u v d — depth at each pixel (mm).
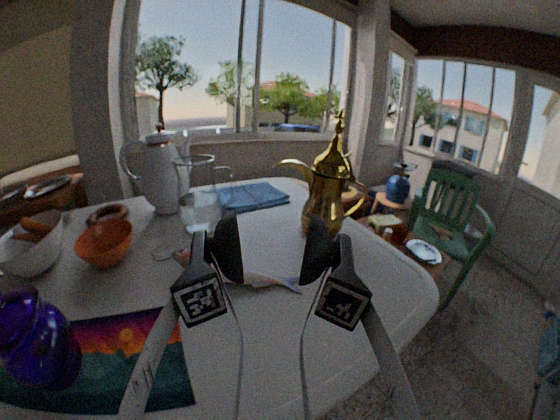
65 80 542
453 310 923
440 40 1267
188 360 188
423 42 1455
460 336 740
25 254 167
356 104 1517
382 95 1420
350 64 1410
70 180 678
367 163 1684
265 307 279
